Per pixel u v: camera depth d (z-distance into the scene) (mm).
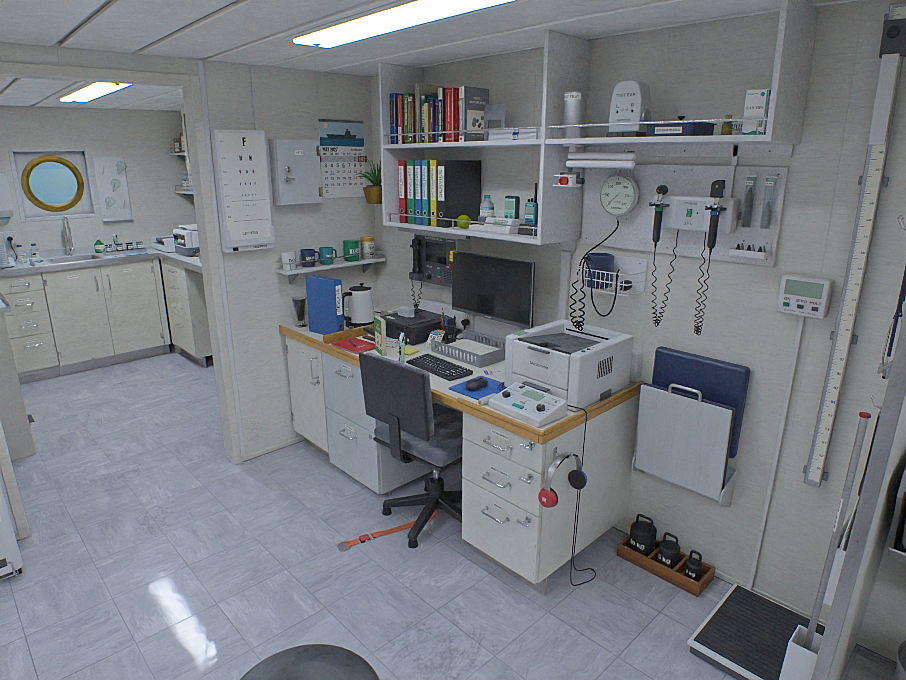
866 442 1862
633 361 2397
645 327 2378
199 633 2061
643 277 2333
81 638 2019
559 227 2396
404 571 2402
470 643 2033
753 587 2248
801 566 2096
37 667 1887
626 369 2357
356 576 2370
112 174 4986
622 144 2180
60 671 1877
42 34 2049
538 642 2036
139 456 3327
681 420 2195
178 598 2230
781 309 1932
